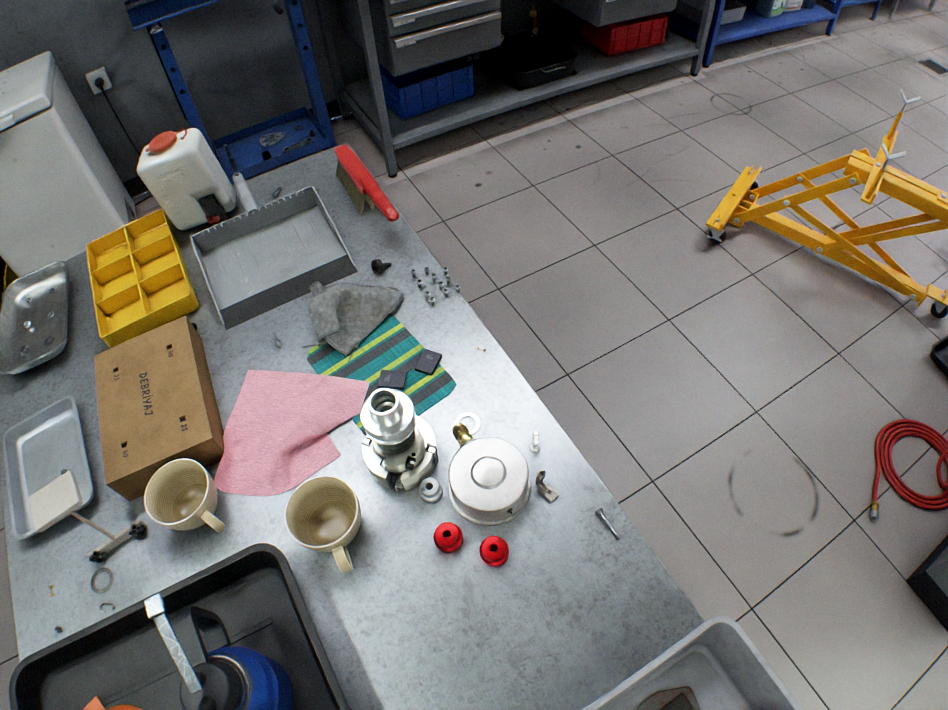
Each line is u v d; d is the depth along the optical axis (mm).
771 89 2972
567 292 2085
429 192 2446
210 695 471
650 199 2389
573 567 665
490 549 671
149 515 640
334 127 2790
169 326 824
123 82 2139
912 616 1364
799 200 1967
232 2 2158
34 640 602
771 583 1454
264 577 658
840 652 1330
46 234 1898
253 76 2454
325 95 2724
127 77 2134
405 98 2422
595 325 1992
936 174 2533
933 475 1607
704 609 1424
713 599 1438
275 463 735
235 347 871
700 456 1687
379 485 733
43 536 686
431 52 2151
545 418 785
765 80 3034
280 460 736
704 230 2271
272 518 707
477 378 827
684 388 1830
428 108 2520
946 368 1804
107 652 597
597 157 2572
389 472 727
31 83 1621
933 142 2710
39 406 813
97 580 653
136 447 703
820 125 2759
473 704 578
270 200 1084
